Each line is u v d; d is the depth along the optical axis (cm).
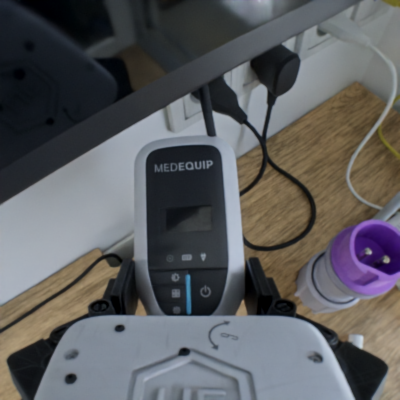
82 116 8.9
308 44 32.4
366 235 24.0
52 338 13.6
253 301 16.1
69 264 41.7
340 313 33.3
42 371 12.0
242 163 44.8
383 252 23.5
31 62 6.9
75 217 34.3
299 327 10.9
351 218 38.4
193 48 9.2
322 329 13.0
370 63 47.2
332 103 47.7
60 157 9.6
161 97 10.1
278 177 42.9
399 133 43.2
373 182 40.3
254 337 10.6
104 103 9.0
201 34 9.0
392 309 32.4
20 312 38.8
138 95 9.5
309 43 32.4
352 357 11.7
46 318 38.0
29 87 7.3
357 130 44.6
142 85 9.3
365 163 41.8
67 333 11.5
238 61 10.8
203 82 10.7
